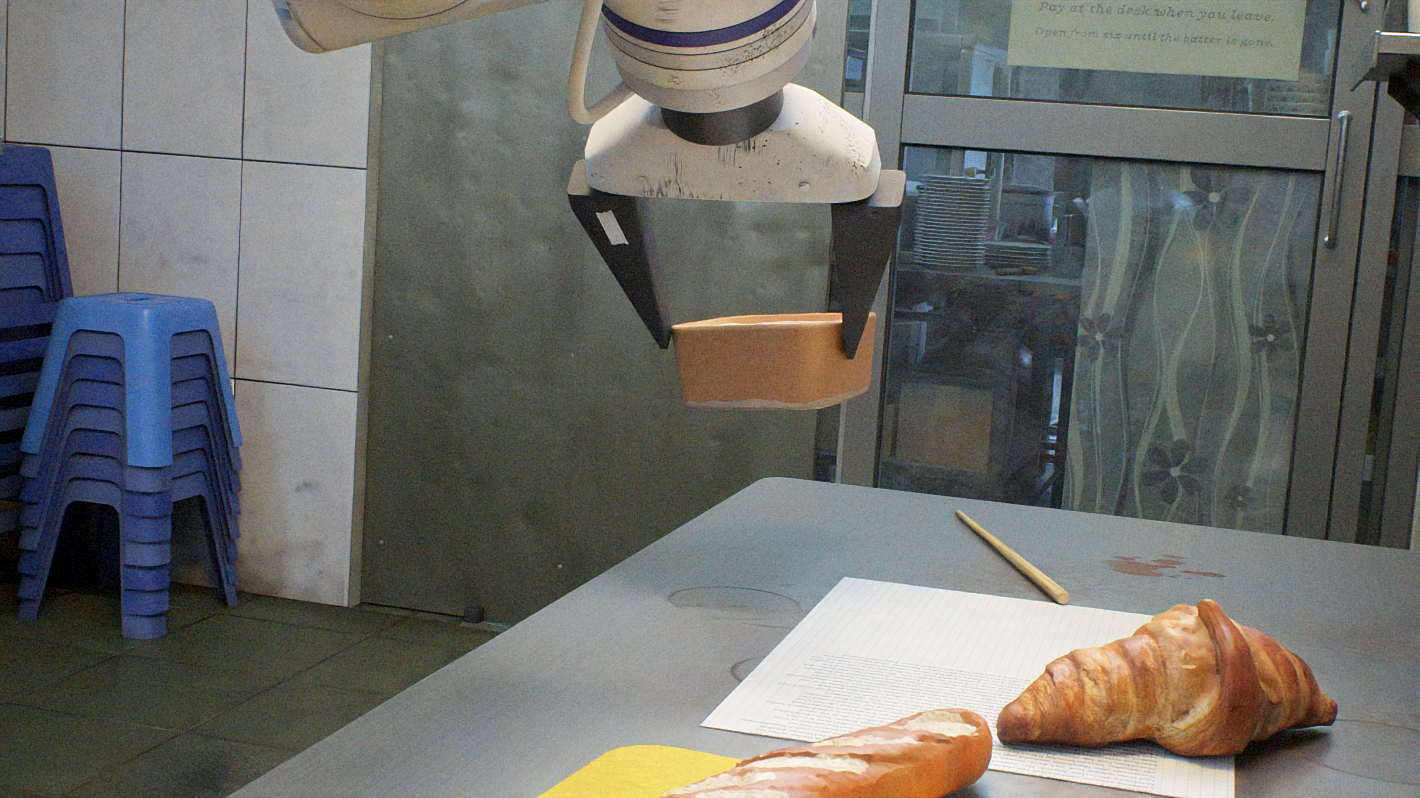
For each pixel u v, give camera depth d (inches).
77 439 127.59
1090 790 28.69
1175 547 47.51
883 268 38.88
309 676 120.48
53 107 139.93
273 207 135.78
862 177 36.74
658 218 129.55
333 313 135.36
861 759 25.91
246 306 137.26
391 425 136.87
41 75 139.91
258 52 134.75
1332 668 36.79
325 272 135.19
